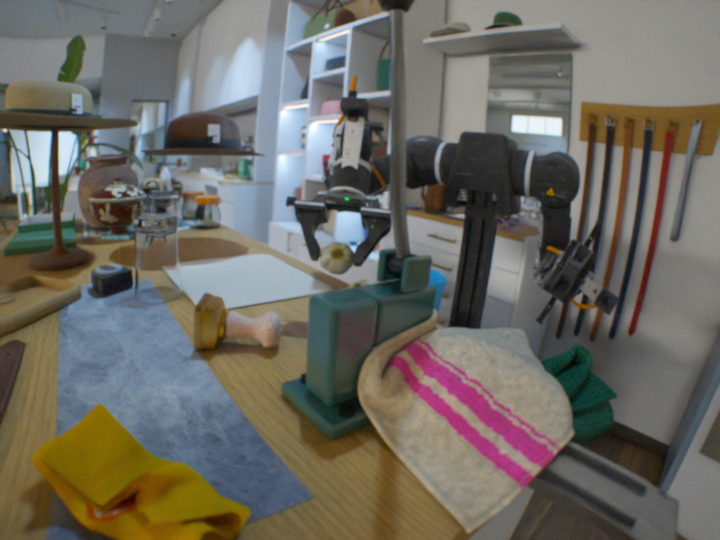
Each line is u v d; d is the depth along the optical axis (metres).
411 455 0.306
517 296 1.596
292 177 3.310
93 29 4.500
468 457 0.288
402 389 0.365
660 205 1.345
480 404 0.312
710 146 1.183
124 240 0.989
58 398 0.313
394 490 0.272
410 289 0.374
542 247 0.793
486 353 0.354
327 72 2.521
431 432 0.318
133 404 0.334
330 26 2.583
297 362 0.462
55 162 0.679
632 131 1.417
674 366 1.367
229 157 5.084
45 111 0.585
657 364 1.431
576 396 0.362
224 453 0.294
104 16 4.081
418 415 0.337
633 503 0.225
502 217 1.877
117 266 0.633
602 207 1.578
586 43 1.511
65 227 1.040
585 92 1.579
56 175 0.688
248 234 3.517
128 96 5.284
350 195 0.543
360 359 0.355
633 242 1.470
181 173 4.818
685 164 1.228
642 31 1.311
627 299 1.551
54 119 0.543
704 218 1.237
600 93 1.517
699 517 1.023
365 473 0.290
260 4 3.129
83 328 0.467
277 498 0.254
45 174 5.113
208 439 0.308
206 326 0.450
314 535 0.223
